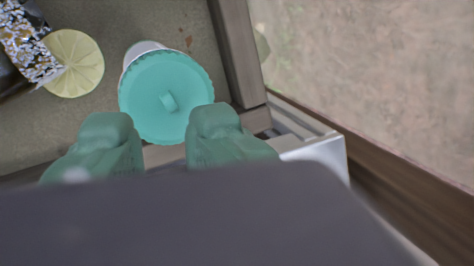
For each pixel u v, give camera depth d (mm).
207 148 118
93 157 112
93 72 293
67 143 344
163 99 172
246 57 329
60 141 342
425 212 411
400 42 1327
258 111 346
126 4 323
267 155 116
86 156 117
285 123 493
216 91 369
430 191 429
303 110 751
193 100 181
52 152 343
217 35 350
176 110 177
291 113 523
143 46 247
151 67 171
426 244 428
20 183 314
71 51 290
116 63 335
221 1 310
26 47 243
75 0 312
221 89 370
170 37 342
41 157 342
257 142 124
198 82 179
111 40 328
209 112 126
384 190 478
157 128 180
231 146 117
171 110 174
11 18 234
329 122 669
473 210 385
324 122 674
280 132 530
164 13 334
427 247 428
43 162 344
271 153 117
